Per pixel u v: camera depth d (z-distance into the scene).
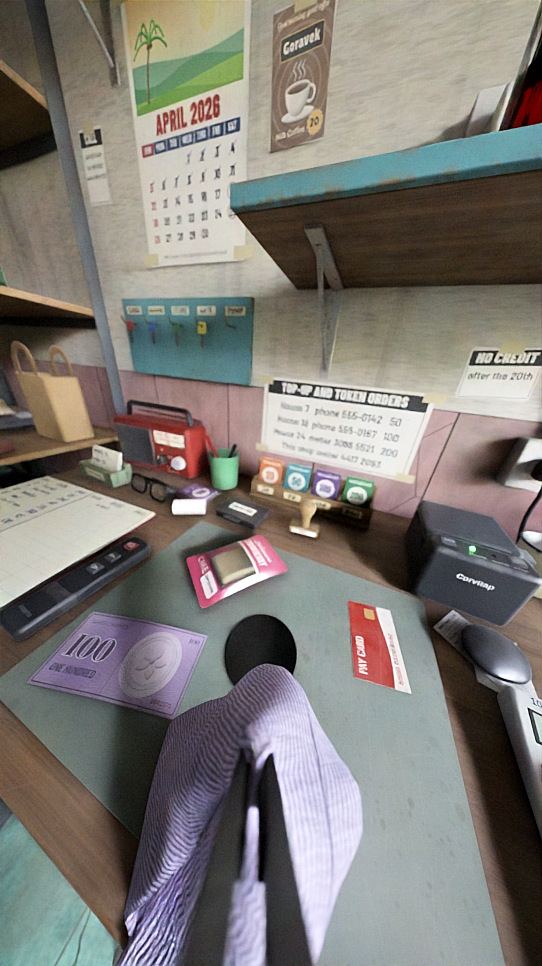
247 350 0.484
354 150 0.328
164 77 0.372
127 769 0.156
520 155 0.152
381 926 0.119
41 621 0.228
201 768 0.099
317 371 0.460
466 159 0.161
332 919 0.119
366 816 0.149
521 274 0.290
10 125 0.466
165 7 0.341
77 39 0.400
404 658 0.239
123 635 0.228
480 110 0.260
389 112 0.303
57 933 0.420
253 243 0.417
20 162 0.523
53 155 0.494
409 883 0.130
